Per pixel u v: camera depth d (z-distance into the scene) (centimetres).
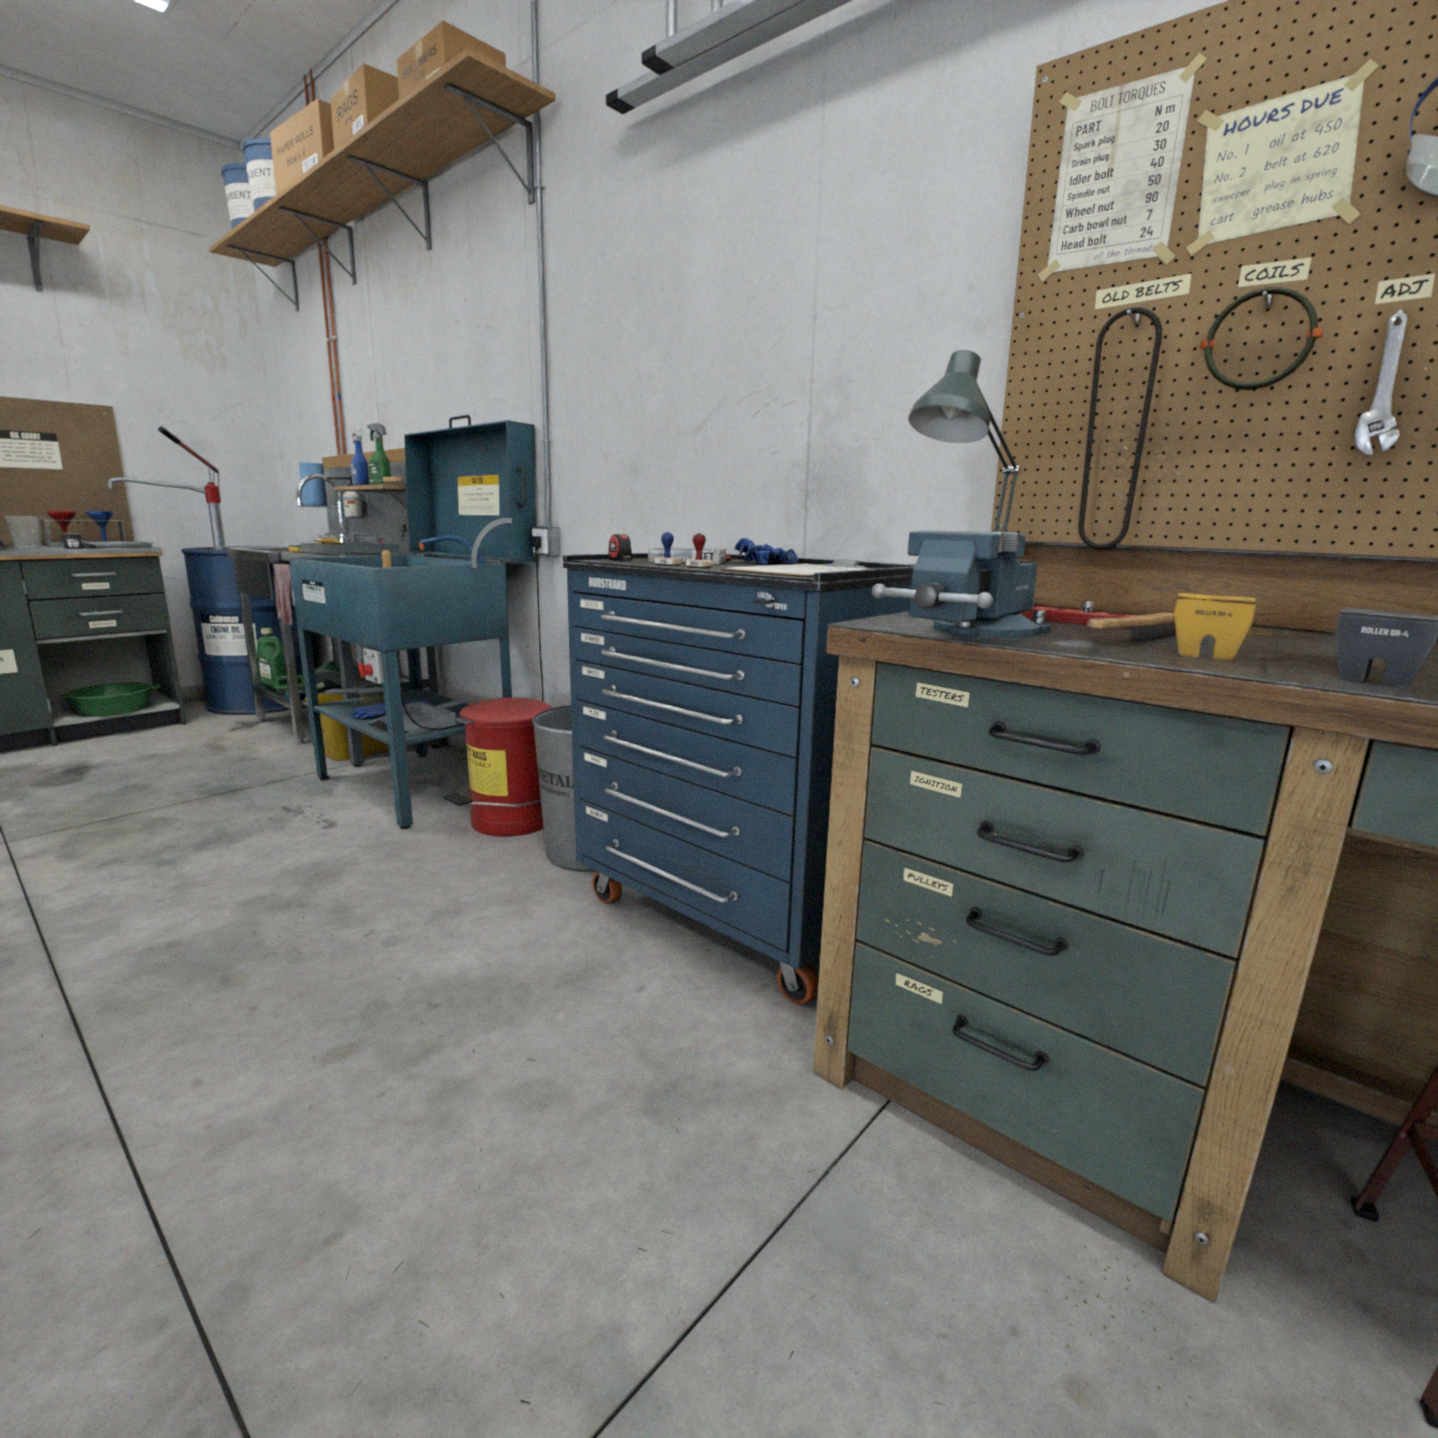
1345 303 113.8
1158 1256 107.6
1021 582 114.4
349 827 253.4
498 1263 105.2
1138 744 94.9
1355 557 122.7
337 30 295.0
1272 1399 88.8
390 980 170.1
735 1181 119.8
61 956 174.8
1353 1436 84.7
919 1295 101.9
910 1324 98.0
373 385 335.2
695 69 183.6
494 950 183.3
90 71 320.2
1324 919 130.2
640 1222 112.2
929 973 122.4
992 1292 102.4
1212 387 127.4
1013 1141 121.7
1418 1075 124.7
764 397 196.0
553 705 285.4
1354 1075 124.2
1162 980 98.0
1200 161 122.4
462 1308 98.8
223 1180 116.8
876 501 180.0
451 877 220.0
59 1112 128.7
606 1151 125.1
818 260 178.4
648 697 170.3
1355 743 80.0
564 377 247.3
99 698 339.4
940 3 149.3
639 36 201.4
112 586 336.8
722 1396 89.2
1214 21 117.4
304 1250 105.9
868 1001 131.8
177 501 396.3
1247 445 125.6
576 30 216.2
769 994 168.5
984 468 161.4
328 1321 96.4
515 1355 93.2
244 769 308.3
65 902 199.2
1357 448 112.8
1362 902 126.1
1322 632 125.2
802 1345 95.2
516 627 292.6
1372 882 124.7
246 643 367.3
